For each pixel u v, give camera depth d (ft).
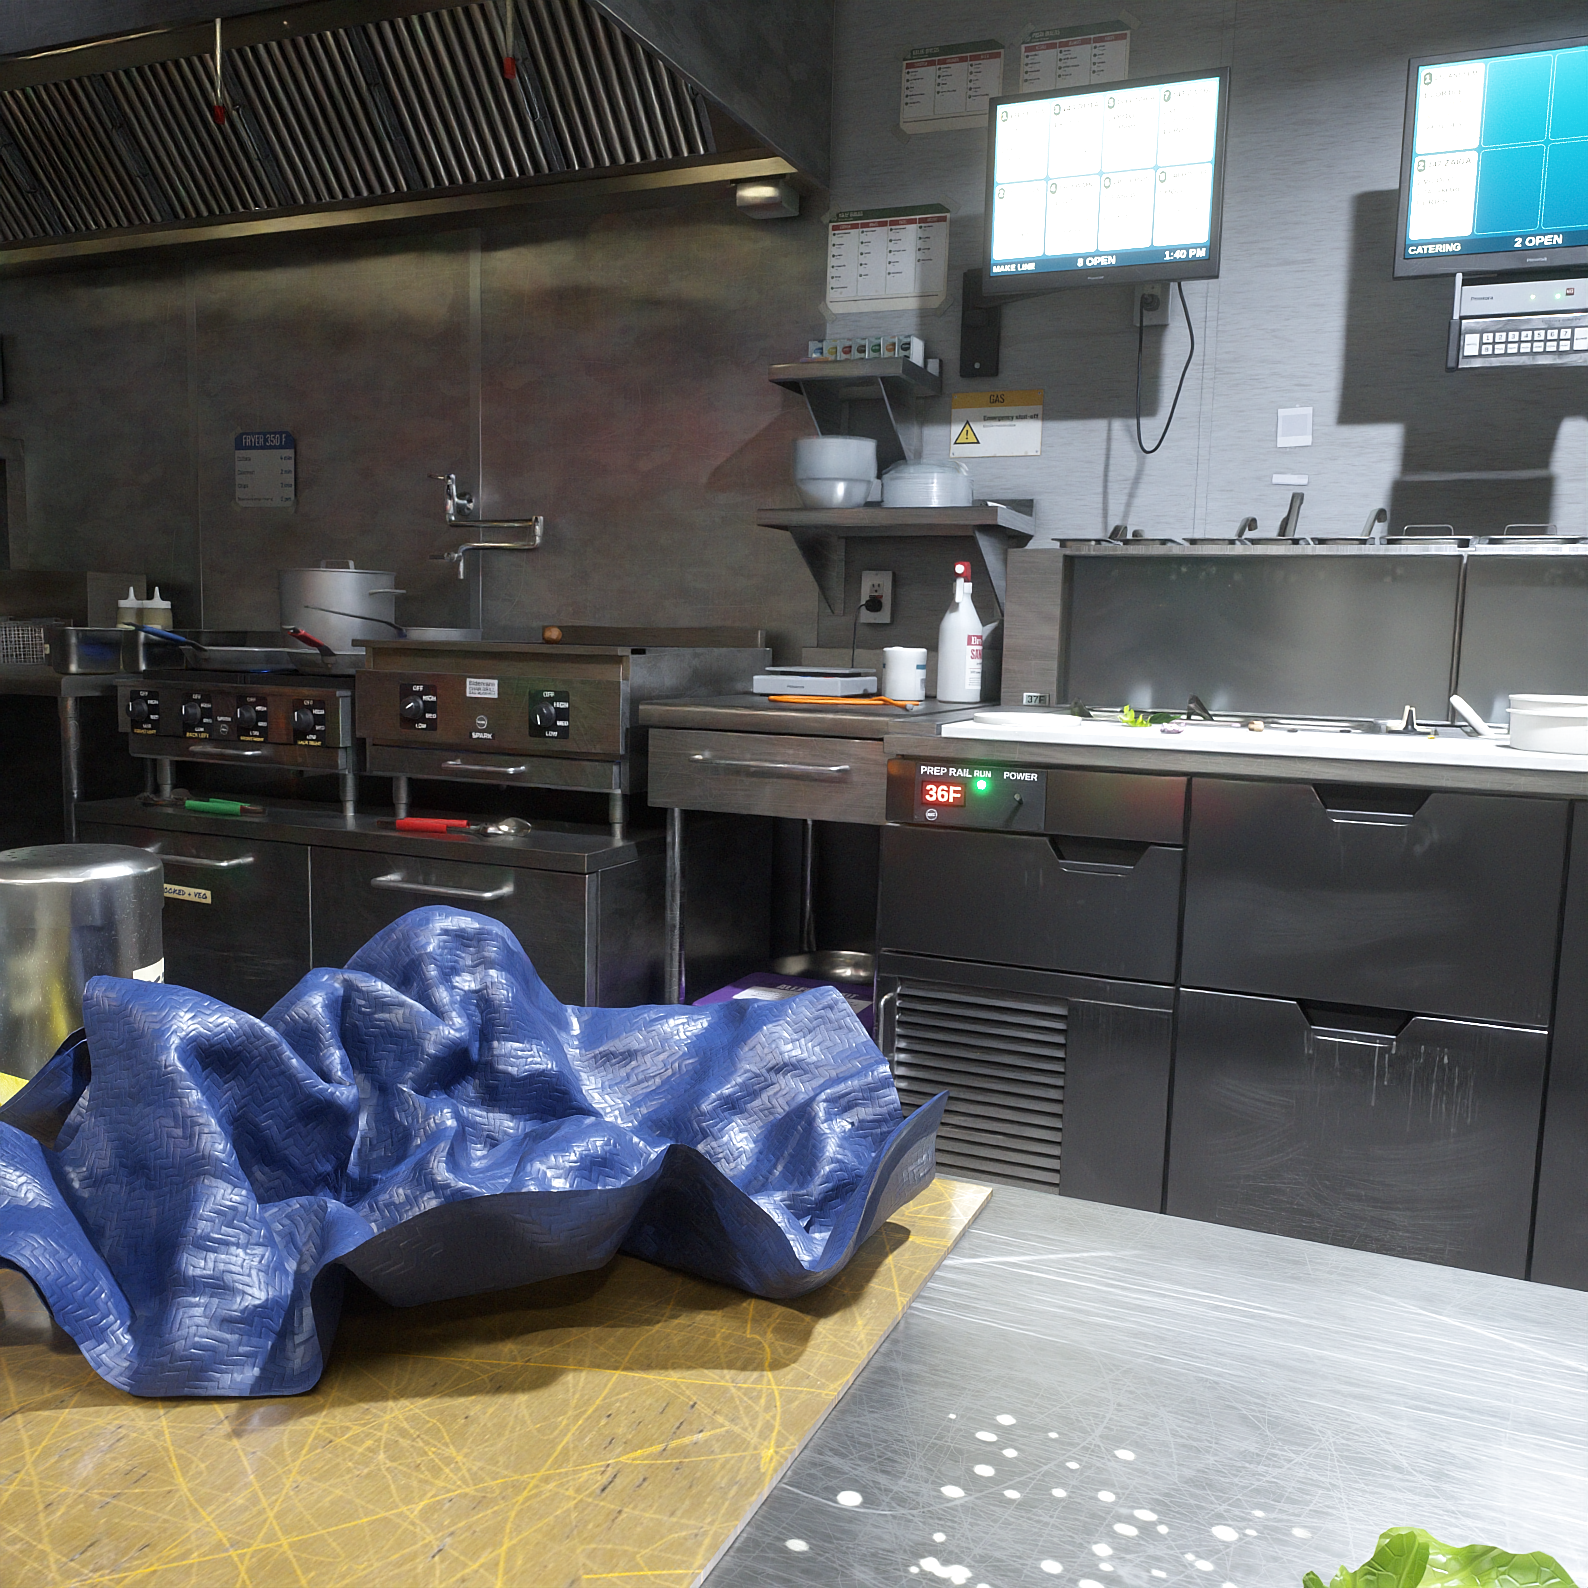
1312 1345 1.304
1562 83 7.411
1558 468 8.420
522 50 9.876
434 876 8.468
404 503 11.820
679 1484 1.048
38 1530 0.976
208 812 9.300
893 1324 1.313
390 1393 1.162
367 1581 0.933
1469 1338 1.325
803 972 10.156
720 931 9.677
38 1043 1.811
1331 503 8.941
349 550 12.100
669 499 10.820
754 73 8.835
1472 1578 0.880
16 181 12.244
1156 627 8.352
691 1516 1.010
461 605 11.690
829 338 10.174
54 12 7.852
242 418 12.428
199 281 12.470
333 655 9.381
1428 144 7.687
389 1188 1.396
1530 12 8.247
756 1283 1.317
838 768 7.627
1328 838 6.143
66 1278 1.149
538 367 11.170
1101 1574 0.975
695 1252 1.340
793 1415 1.145
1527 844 5.834
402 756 9.015
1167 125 8.215
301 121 10.870
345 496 12.060
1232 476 9.163
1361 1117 6.203
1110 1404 1.194
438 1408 1.141
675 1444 1.100
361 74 10.435
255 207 11.613
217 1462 1.060
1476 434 8.576
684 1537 0.987
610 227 10.792
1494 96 7.540
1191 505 9.284
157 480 12.901
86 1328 1.144
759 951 10.312
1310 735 6.631
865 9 9.830
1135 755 6.397
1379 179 8.650
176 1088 1.261
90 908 1.813
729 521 10.636
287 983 9.024
